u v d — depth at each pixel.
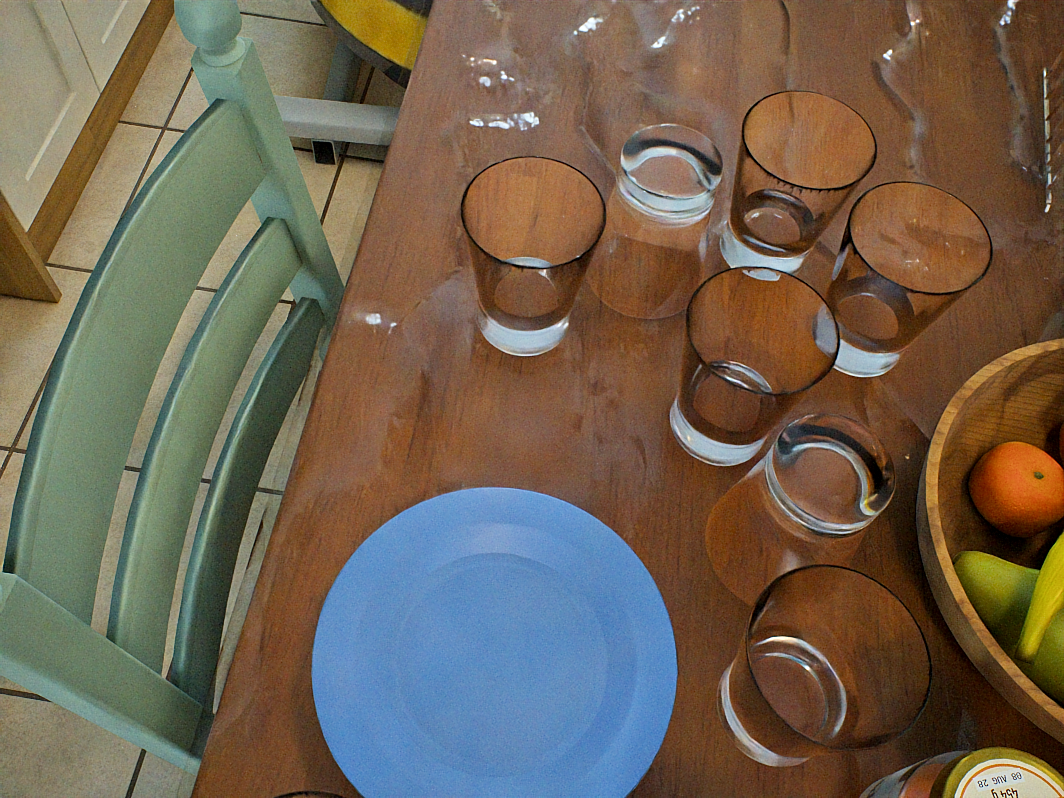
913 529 0.615
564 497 0.613
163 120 1.771
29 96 1.398
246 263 0.744
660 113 0.790
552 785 0.513
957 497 0.606
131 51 1.768
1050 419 0.634
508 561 0.582
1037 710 0.498
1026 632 0.508
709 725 0.547
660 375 0.663
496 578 0.577
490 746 0.528
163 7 1.867
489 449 0.627
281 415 0.848
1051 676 0.521
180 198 0.633
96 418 0.566
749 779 0.533
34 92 1.409
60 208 1.612
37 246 1.561
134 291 0.598
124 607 0.606
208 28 0.617
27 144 1.411
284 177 0.737
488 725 0.534
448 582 0.574
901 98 0.815
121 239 0.589
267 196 0.751
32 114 1.412
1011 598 0.534
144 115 1.775
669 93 0.803
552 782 0.514
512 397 0.648
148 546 0.633
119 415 0.594
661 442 0.636
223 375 0.733
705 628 0.575
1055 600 0.505
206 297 1.580
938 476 0.597
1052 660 0.518
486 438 0.631
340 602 0.551
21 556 0.496
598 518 0.607
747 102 0.802
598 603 0.569
